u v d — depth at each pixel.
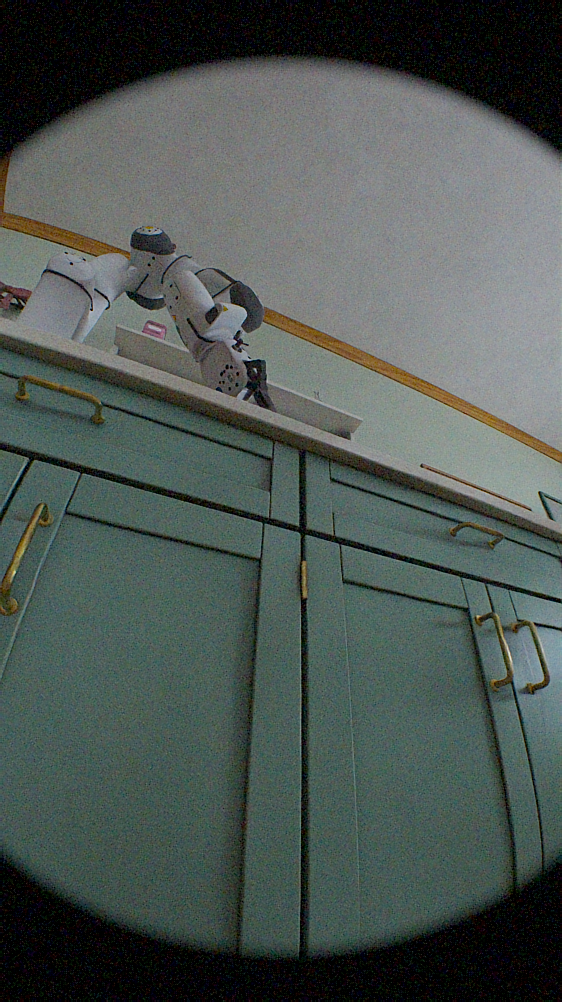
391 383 2.122
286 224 1.600
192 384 0.559
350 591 0.509
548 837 0.409
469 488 0.726
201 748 0.338
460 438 2.110
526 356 2.053
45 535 0.378
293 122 1.292
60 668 0.325
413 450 1.822
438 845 0.366
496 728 0.476
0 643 0.310
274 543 0.493
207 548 0.456
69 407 0.484
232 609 0.427
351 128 1.301
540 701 0.542
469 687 0.502
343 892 0.305
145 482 0.464
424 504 0.678
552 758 0.484
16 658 0.314
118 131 1.292
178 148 1.363
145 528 0.430
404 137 1.313
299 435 0.602
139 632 0.372
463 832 0.384
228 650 0.399
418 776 0.404
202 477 0.504
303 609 0.466
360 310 1.904
